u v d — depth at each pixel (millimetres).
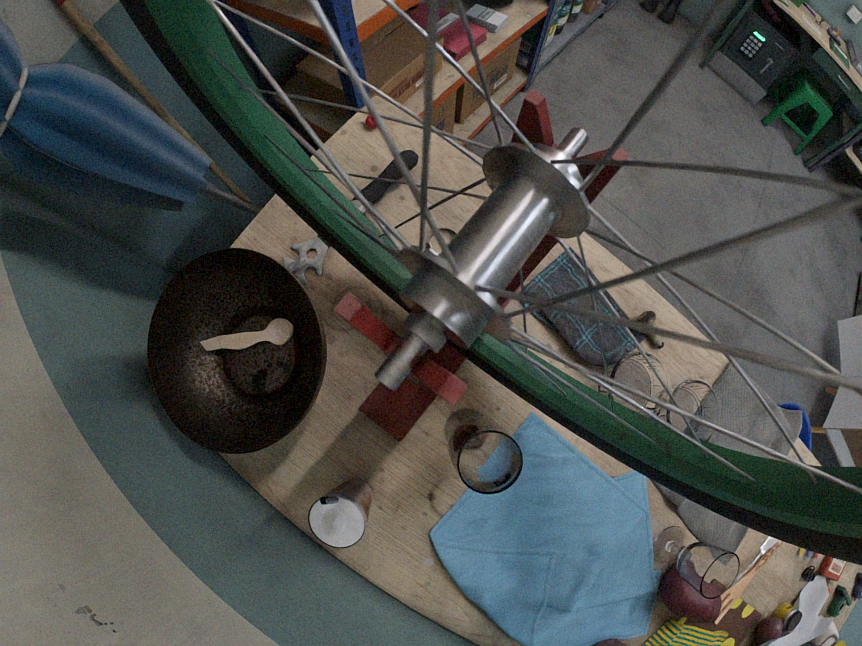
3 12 210
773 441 477
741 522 193
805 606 386
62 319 384
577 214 173
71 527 177
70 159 327
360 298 528
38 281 379
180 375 440
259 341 480
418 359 169
